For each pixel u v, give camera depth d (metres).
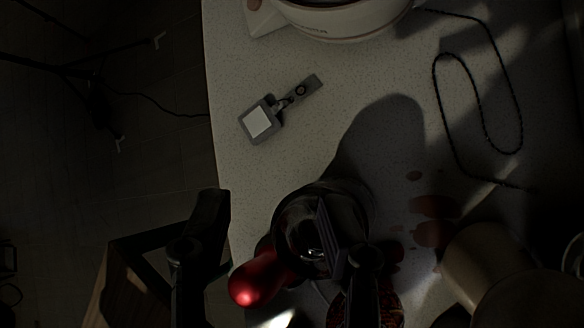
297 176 0.278
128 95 1.568
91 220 1.719
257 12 0.262
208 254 0.090
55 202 1.897
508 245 0.167
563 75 0.198
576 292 0.102
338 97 0.264
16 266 2.167
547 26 0.201
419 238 0.241
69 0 1.840
